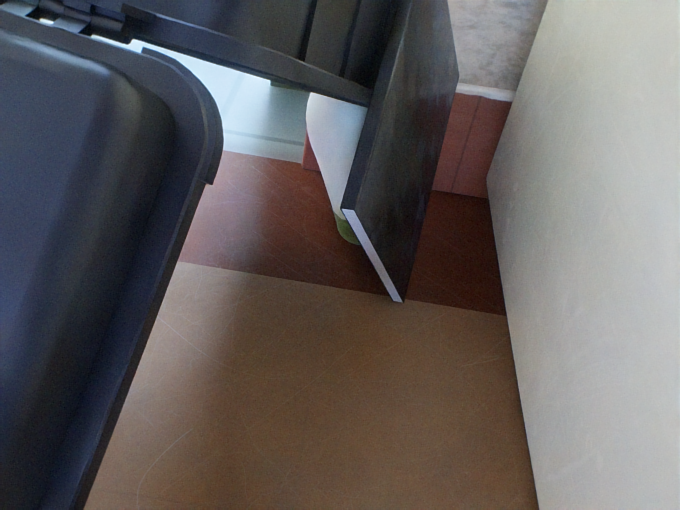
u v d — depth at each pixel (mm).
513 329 476
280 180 690
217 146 244
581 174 399
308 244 614
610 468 304
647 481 273
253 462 433
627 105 353
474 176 696
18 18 259
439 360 523
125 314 241
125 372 241
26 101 216
